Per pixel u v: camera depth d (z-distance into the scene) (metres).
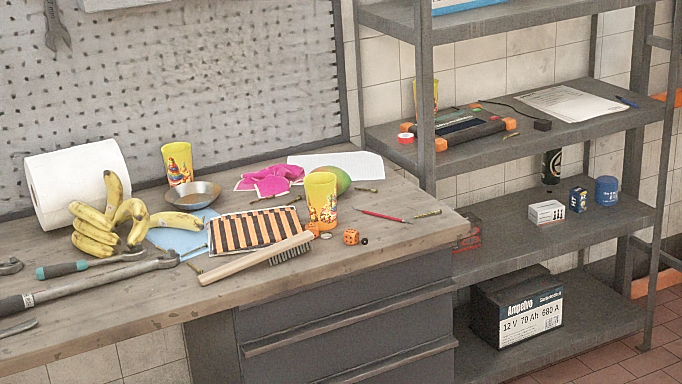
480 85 2.770
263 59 2.378
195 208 2.179
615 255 3.347
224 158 2.432
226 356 2.078
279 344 1.942
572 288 3.137
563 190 2.983
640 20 2.748
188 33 2.258
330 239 2.002
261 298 1.850
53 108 2.173
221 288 1.827
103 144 2.150
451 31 2.184
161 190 2.337
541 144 2.454
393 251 1.965
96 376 2.524
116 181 2.037
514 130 2.522
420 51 2.166
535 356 2.772
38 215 2.159
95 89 2.202
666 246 3.463
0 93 2.105
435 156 2.378
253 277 1.861
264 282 1.839
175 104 2.311
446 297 2.158
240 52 2.341
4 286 1.900
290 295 1.943
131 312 1.762
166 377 2.632
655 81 3.111
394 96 2.639
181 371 2.648
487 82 2.778
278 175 2.306
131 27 2.188
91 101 2.209
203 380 2.460
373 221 2.074
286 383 2.027
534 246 2.625
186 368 2.653
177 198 2.246
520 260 2.581
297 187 2.294
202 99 2.340
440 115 2.596
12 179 2.190
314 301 1.979
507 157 2.415
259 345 1.930
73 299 1.827
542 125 2.491
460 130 2.466
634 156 2.925
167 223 2.100
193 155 2.386
